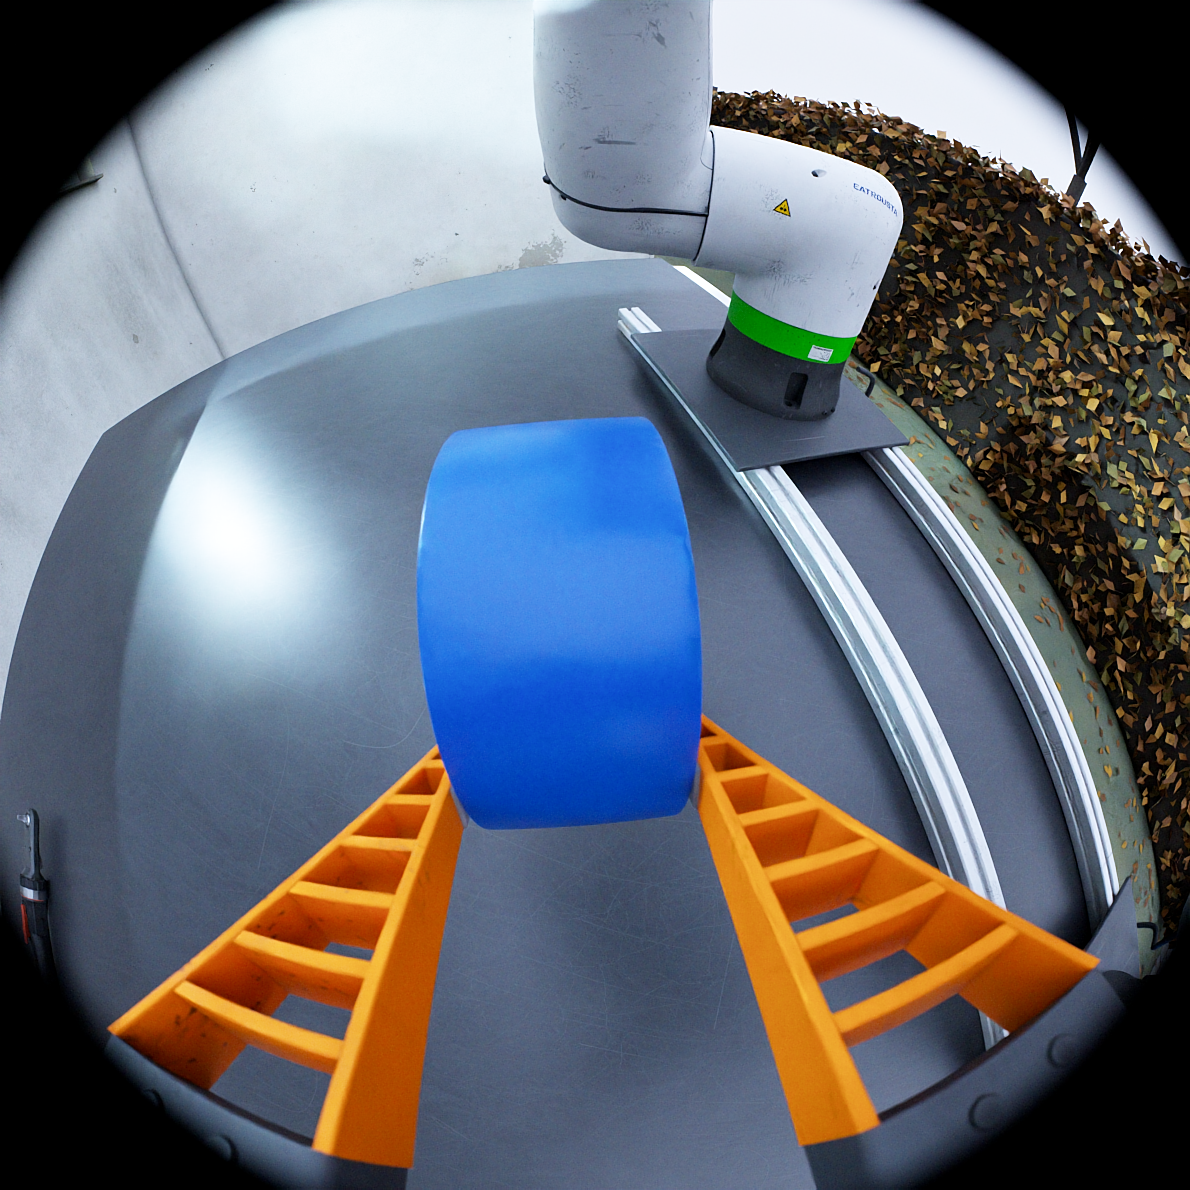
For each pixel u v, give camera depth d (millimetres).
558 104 146
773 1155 108
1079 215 493
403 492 368
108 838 181
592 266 671
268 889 198
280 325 1278
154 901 168
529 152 1068
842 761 260
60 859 149
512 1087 149
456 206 1181
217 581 316
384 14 384
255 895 194
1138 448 727
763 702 282
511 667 69
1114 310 578
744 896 54
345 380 471
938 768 225
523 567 71
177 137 396
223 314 1094
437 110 809
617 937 206
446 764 73
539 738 72
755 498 364
